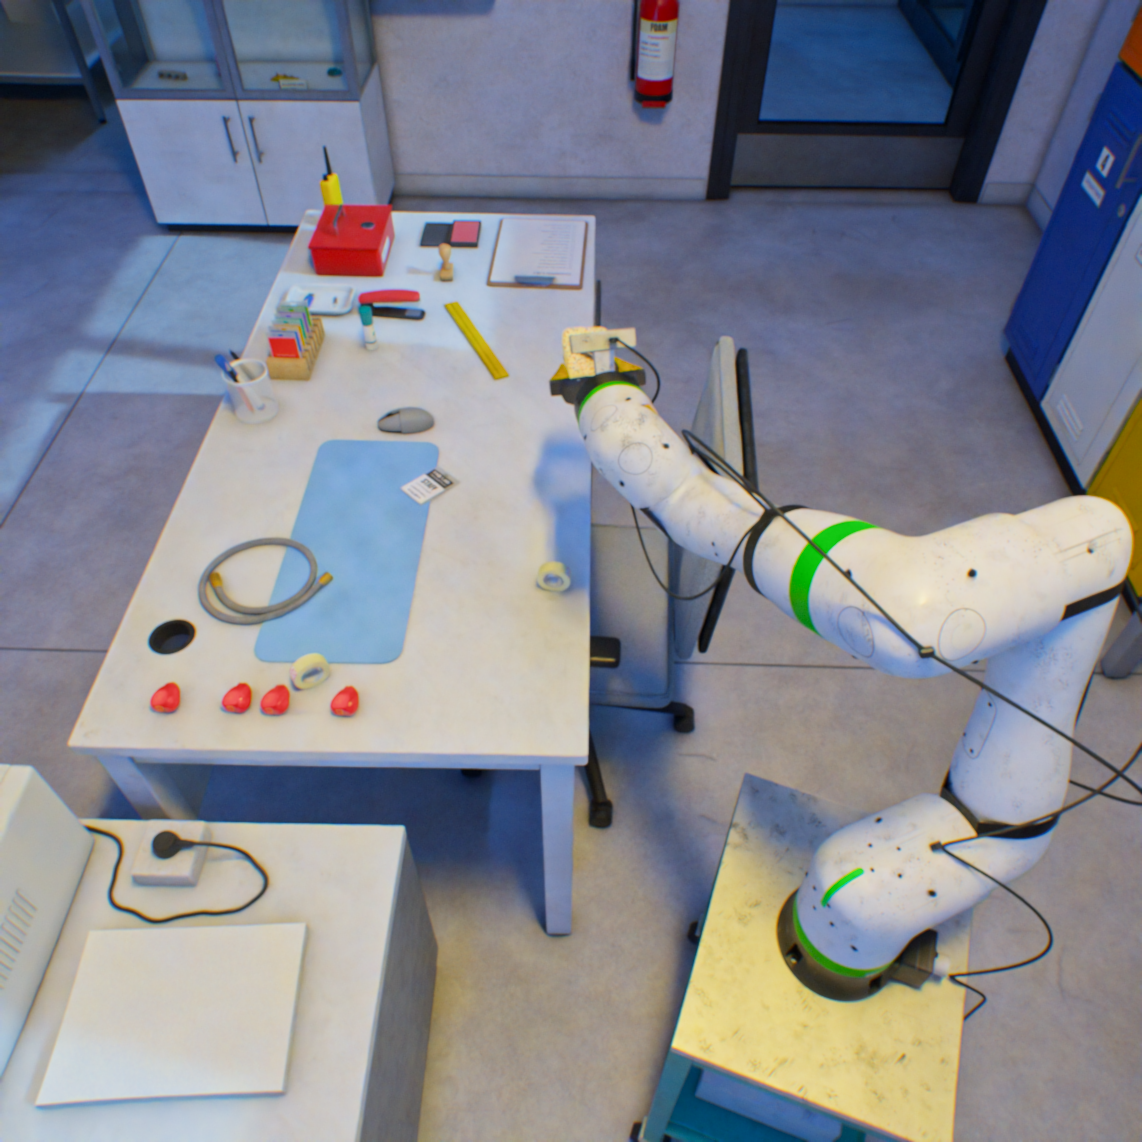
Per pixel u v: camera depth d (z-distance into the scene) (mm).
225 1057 1149
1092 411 2557
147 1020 1178
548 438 1784
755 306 3434
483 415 1830
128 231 3783
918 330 3326
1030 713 774
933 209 3938
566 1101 1663
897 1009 1152
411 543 1585
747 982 1174
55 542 2596
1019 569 801
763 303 3447
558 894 1705
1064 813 2051
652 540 1978
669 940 1858
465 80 3658
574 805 2055
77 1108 1130
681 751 2149
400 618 1471
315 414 1827
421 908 1557
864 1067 1107
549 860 1596
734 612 2435
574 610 1488
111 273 3563
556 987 1796
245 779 2098
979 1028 1748
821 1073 1103
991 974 1816
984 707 1002
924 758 2143
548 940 1857
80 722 1342
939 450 2882
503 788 2082
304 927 1260
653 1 3294
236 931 1256
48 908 1233
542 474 1713
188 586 1520
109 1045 1157
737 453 1399
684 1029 1136
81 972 1217
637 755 2141
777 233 3798
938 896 1020
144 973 1217
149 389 3072
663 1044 1729
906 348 3251
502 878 1942
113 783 2089
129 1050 1153
